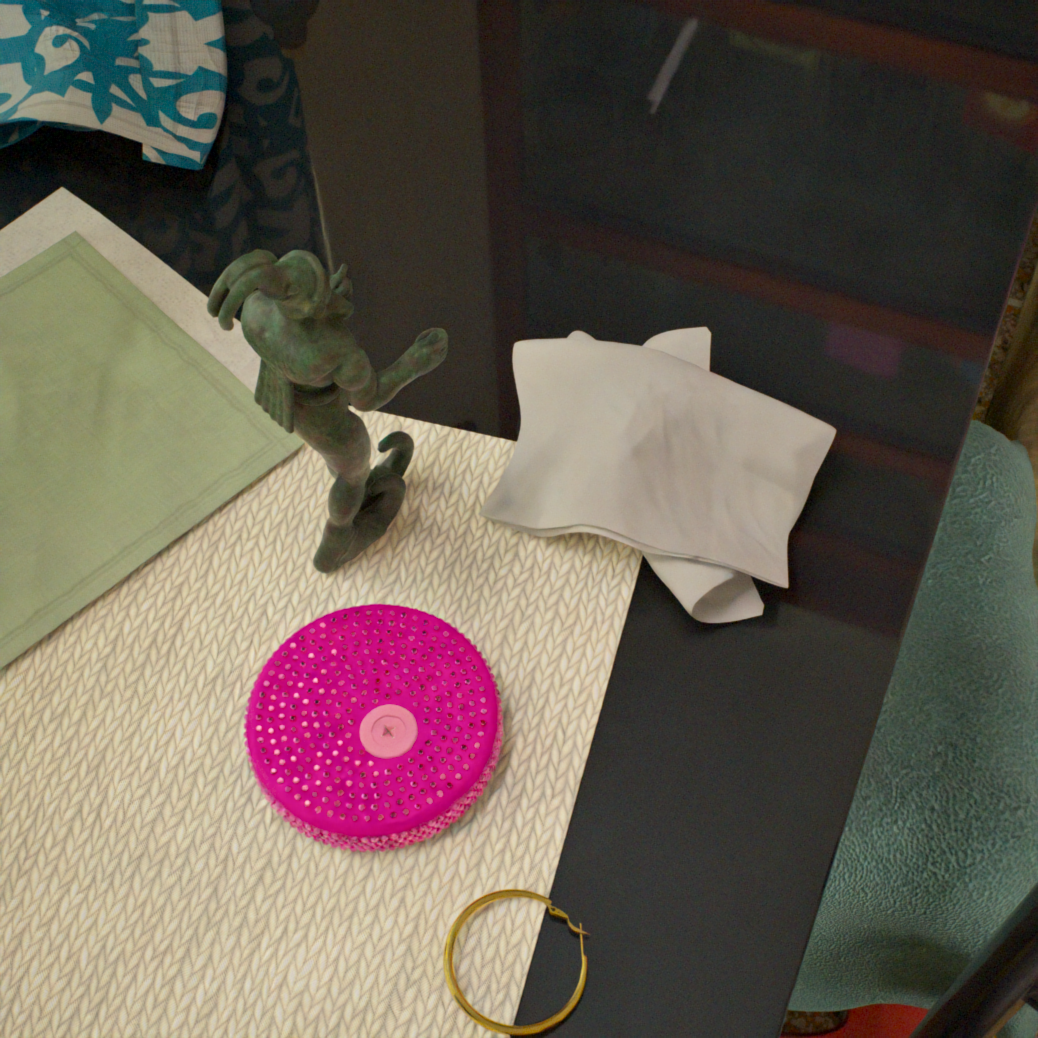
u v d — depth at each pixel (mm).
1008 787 864
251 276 473
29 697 591
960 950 896
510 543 620
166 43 771
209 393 659
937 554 944
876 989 991
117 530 624
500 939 536
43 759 577
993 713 885
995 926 874
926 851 853
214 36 783
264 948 537
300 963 534
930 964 953
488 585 610
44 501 633
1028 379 1150
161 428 650
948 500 958
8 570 616
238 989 530
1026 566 952
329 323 506
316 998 527
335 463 557
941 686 900
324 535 603
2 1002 530
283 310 499
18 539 623
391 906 543
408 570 615
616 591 607
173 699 588
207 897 547
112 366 668
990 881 848
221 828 560
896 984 982
